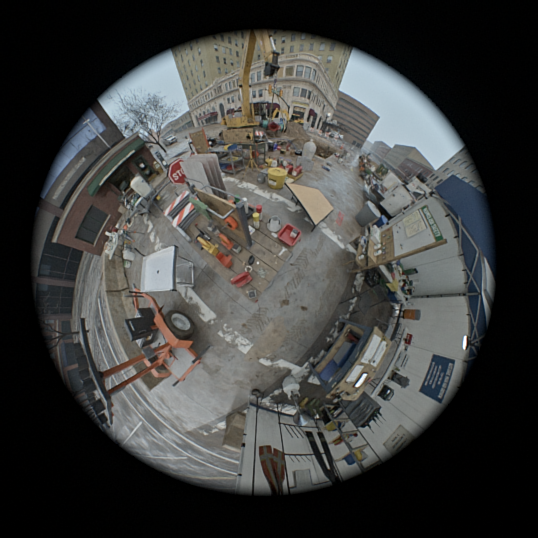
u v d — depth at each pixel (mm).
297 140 5016
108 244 1030
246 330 1529
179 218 1132
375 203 2618
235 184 2421
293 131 4701
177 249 1145
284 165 2537
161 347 718
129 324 472
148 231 2090
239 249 1145
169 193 2557
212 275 1766
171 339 851
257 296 1060
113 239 1260
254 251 1184
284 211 2134
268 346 1448
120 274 1471
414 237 419
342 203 2337
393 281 983
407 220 533
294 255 1871
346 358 904
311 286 1727
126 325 433
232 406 904
